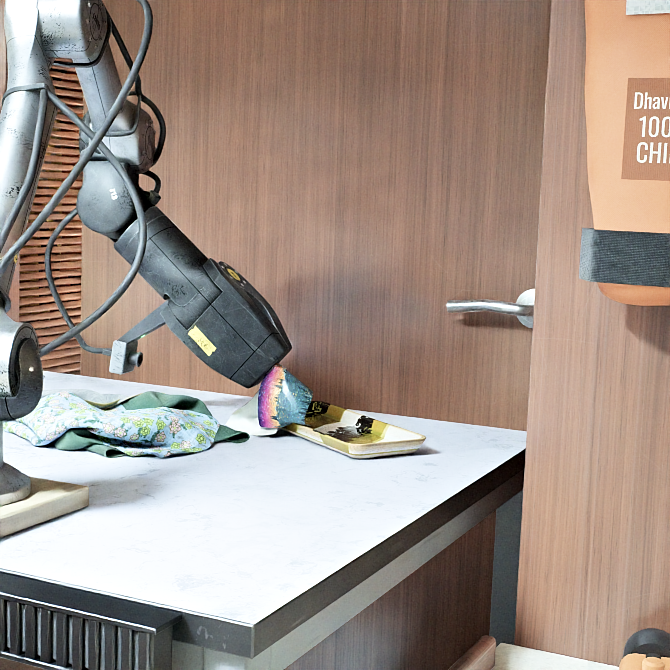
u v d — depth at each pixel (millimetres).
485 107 1432
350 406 1553
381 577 915
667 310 954
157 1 1626
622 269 881
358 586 875
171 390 1487
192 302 1227
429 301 1489
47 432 1130
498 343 1453
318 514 949
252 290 1255
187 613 727
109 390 1470
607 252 884
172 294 1233
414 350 1505
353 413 1290
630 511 983
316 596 785
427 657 1539
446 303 1479
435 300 1485
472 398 1476
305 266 1563
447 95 1452
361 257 1525
